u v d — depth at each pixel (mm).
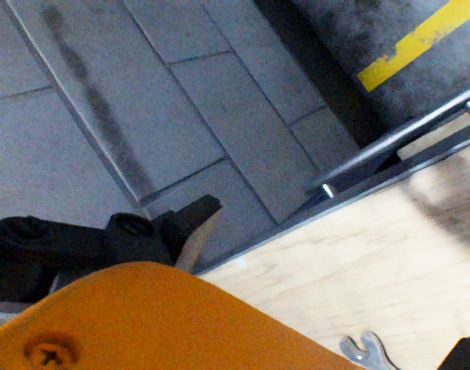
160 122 571
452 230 170
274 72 830
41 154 441
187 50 688
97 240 80
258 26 883
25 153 430
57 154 453
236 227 562
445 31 853
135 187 493
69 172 451
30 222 72
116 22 615
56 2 560
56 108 480
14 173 413
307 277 243
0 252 66
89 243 77
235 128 666
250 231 575
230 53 772
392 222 189
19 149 428
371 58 988
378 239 198
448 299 185
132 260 69
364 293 218
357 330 232
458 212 166
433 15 855
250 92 743
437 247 178
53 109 477
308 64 942
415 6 873
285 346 51
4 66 463
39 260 68
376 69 990
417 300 197
